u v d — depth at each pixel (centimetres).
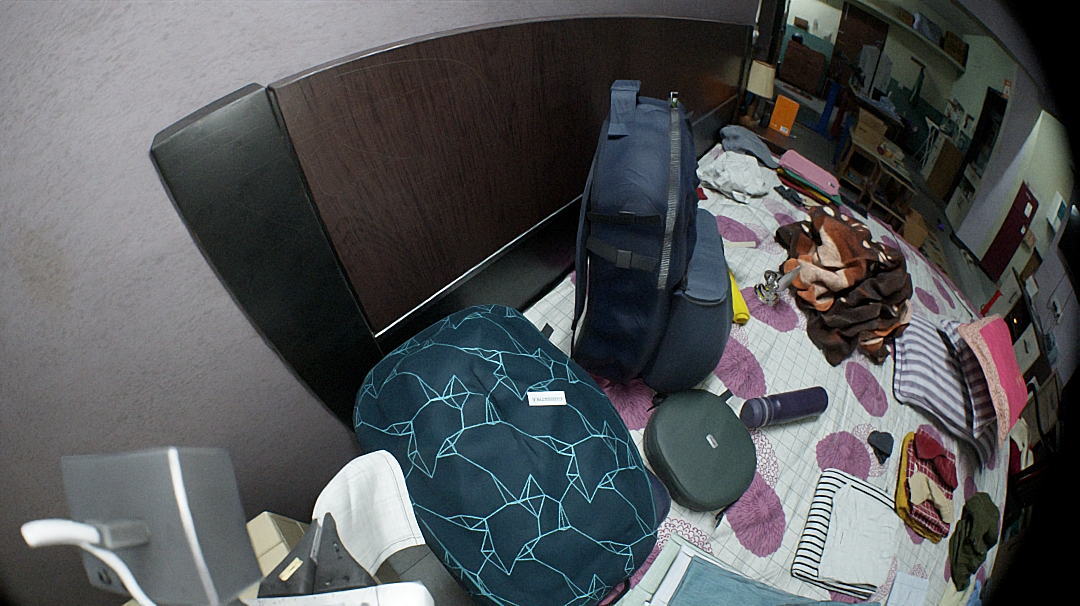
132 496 5.2
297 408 53.8
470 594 27.1
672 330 49.0
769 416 49.8
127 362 27.4
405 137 35.8
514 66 40.9
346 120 30.4
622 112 43.5
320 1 26.0
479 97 39.8
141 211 23.5
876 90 197.9
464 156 42.8
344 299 38.6
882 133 163.5
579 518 28.1
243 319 38.9
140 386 29.7
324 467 68.4
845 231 63.4
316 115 28.1
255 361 43.1
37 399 16.3
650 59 62.1
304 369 38.6
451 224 46.8
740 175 98.7
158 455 6.0
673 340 49.1
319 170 30.9
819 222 71.7
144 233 24.7
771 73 121.3
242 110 22.2
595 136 60.9
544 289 77.9
